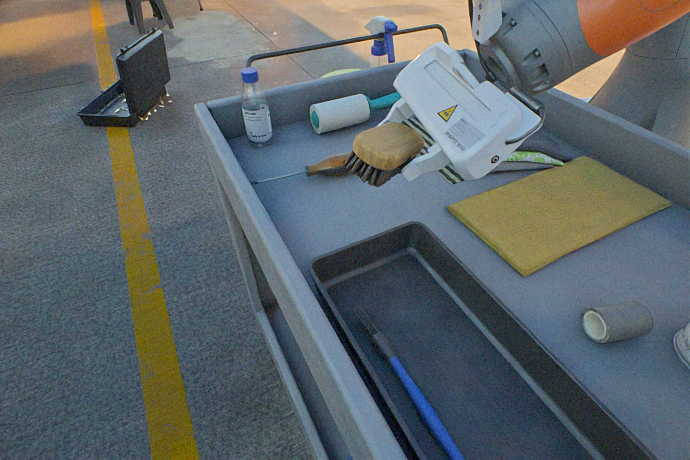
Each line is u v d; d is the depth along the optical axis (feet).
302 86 2.310
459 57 1.333
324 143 2.252
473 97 1.213
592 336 1.303
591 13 1.042
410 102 1.408
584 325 1.333
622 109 2.484
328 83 2.374
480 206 1.800
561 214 1.758
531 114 1.078
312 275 1.334
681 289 1.472
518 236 1.654
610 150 2.056
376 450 0.862
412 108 1.386
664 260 1.581
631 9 1.026
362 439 0.897
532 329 1.344
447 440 1.038
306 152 2.181
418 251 1.583
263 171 2.044
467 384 1.191
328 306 1.313
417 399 1.117
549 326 1.353
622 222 1.716
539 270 1.541
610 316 1.244
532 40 1.102
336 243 1.652
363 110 2.312
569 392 1.086
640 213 1.761
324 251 1.618
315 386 2.998
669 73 2.249
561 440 1.075
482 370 1.224
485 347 1.283
